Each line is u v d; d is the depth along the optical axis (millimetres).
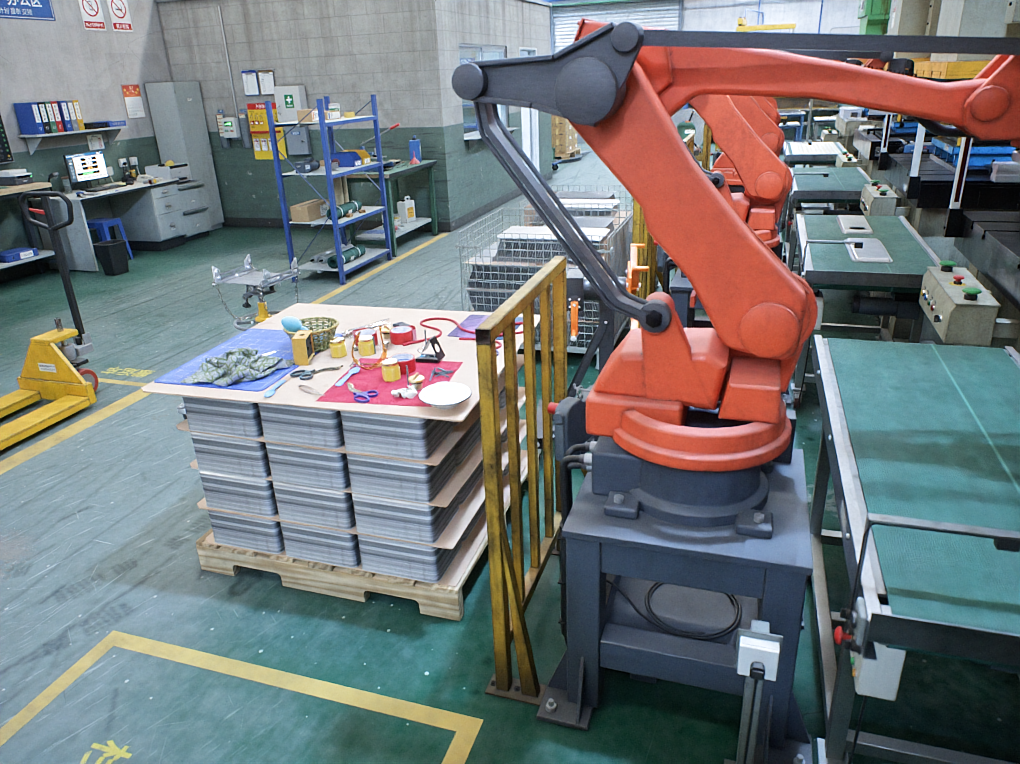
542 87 1653
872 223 4375
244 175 9440
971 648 1248
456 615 2526
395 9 8050
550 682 2218
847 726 1795
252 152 9278
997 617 1287
